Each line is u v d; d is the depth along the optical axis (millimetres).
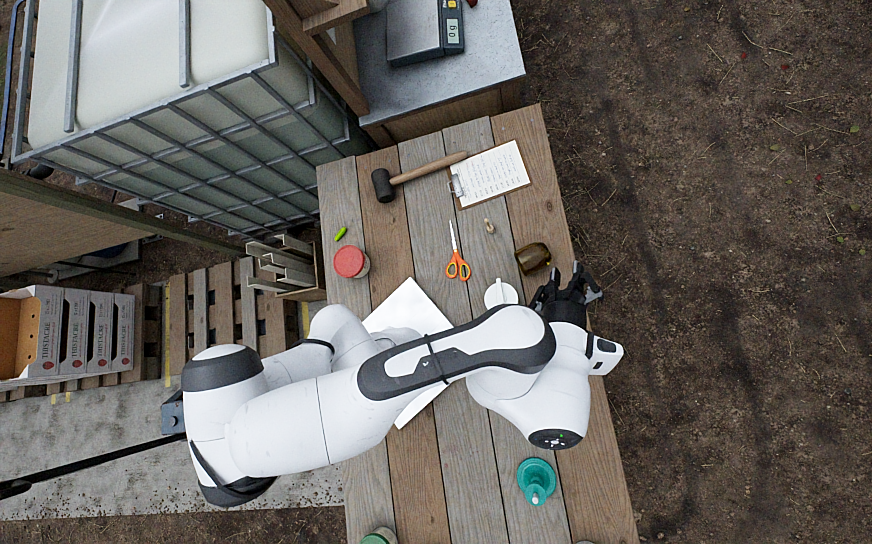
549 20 2093
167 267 2572
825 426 1489
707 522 1537
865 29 1669
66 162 1292
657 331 1702
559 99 2003
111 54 1167
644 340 1710
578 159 1924
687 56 1861
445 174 1239
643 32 1937
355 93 1196
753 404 1563
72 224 1704
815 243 1592
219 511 2162
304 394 465
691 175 1766
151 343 2467
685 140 1799
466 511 1055
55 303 2002
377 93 1304
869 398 1465
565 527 983
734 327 1625
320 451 448
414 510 1094
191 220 1833
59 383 2468
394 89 1288
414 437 1128
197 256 2514
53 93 1217
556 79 2026
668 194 1781
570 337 578
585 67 1993
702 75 1826
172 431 1785
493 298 1034
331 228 1326
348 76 1166
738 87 1772
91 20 1225
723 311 1645
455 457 1086
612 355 581
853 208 1572
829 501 1449
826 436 1483
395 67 1287
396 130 1413
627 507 952
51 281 2821
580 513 978
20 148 1242
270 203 1811
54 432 2605
